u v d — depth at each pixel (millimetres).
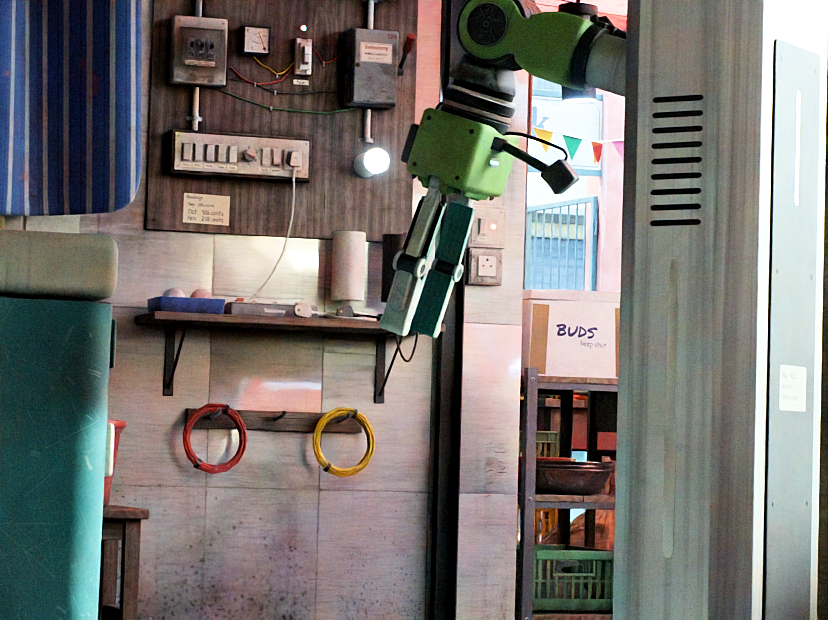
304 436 6308
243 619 6236
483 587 6439
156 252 6211
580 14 6674
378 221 6384
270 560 6265
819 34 1804
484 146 2116
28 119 2525
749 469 1701
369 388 6368
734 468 1699
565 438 7157
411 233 2131
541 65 2100
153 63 6220
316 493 6311
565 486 6635
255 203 6285
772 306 1723
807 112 1778
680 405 1710
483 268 6433
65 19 2544
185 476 6207
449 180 2110
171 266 6222
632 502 1726
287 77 6327
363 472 6352
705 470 1697
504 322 6492
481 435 6457
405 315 2130
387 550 6363
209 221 6244
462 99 2126
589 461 7137
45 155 2541
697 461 1701
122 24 2529
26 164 2522
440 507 6408
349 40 6335
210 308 6038
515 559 6470
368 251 6385
